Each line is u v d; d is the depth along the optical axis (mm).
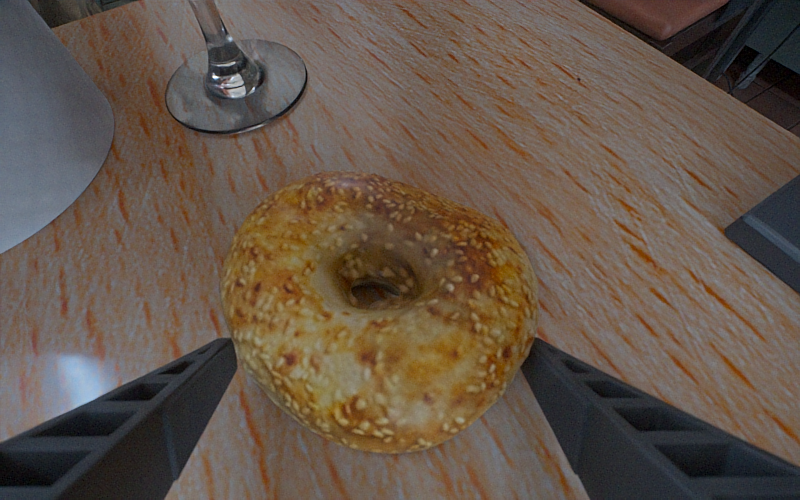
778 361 124
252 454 115
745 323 130
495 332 96
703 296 135
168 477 82
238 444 117
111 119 184
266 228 115
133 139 180
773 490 57
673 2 882
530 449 114
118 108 191
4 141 135
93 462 61
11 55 133
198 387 93
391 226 116
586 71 194
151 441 75
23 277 147
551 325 132
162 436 79
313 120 183
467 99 187
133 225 157
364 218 118
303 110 186
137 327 136
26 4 148
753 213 137
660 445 68
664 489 61
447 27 215
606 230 149
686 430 76
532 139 173
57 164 153
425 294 107
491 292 100
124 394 84
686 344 127
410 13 223
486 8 223
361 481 111
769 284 136
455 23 217
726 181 159
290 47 211
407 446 93
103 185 168
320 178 127
